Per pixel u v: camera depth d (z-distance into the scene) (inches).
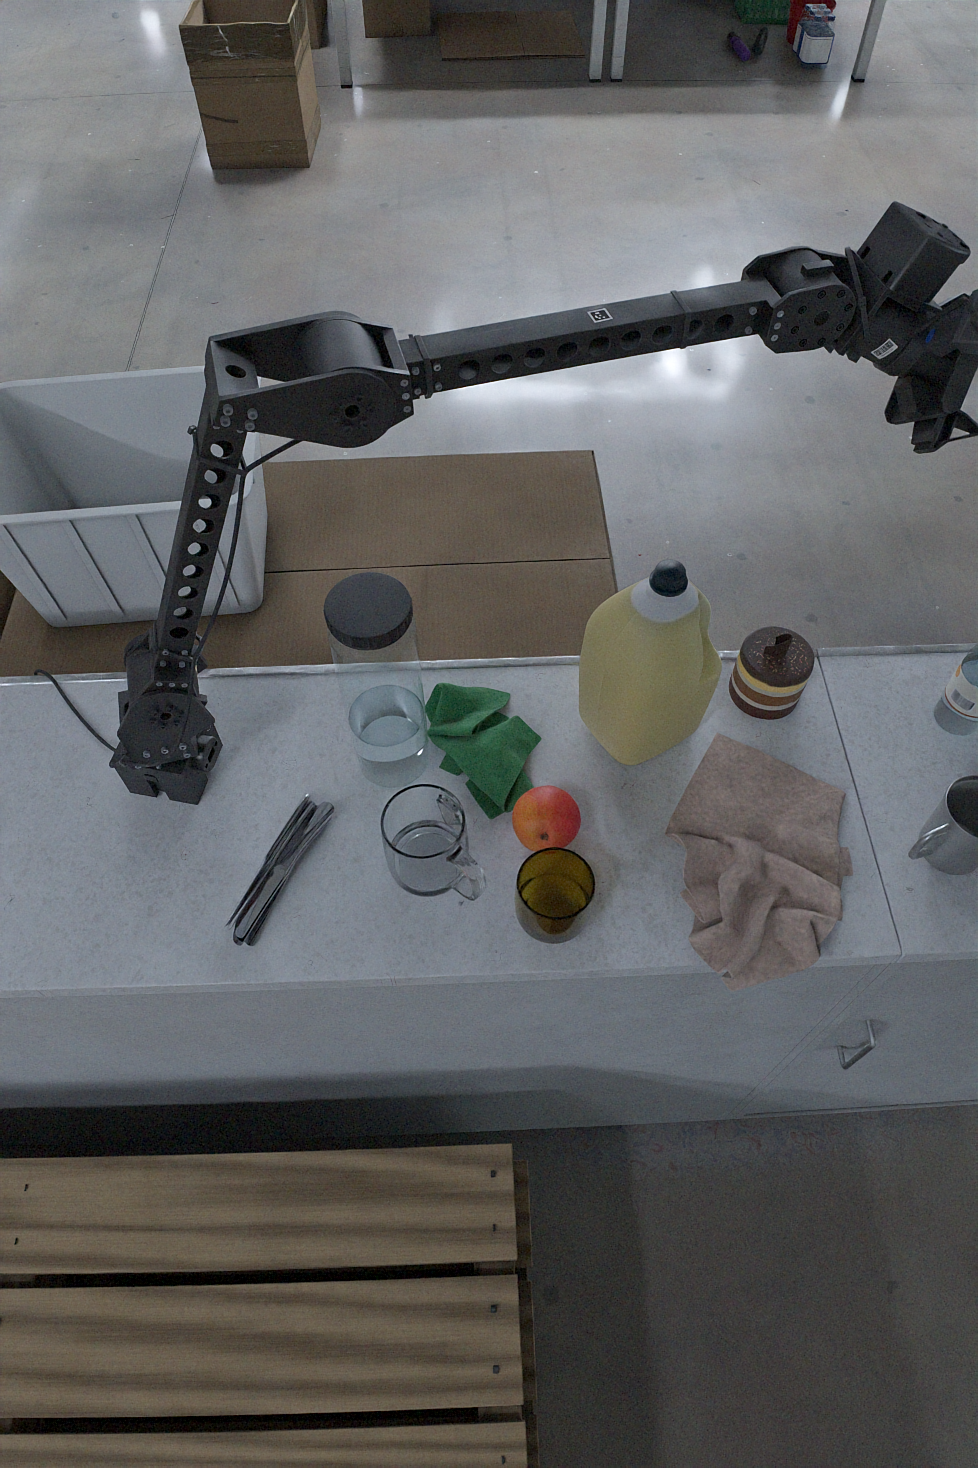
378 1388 39.73
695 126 153.13
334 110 156.99
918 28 178.23
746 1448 56.75
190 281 127.92
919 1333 60.05
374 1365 40.21
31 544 48.48
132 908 39.06
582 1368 59.27
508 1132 67.37
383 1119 60.32
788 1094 59.91
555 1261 62.74
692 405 112.27
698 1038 47.22
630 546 99.34
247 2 138.53
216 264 130.23
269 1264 42.42
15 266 130.91
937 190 141.76
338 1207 43.76
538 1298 61.52
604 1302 61.35
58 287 127.66
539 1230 63.80
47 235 135.47
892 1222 63.79
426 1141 67.05
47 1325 40.97
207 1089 52.20
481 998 40.43
